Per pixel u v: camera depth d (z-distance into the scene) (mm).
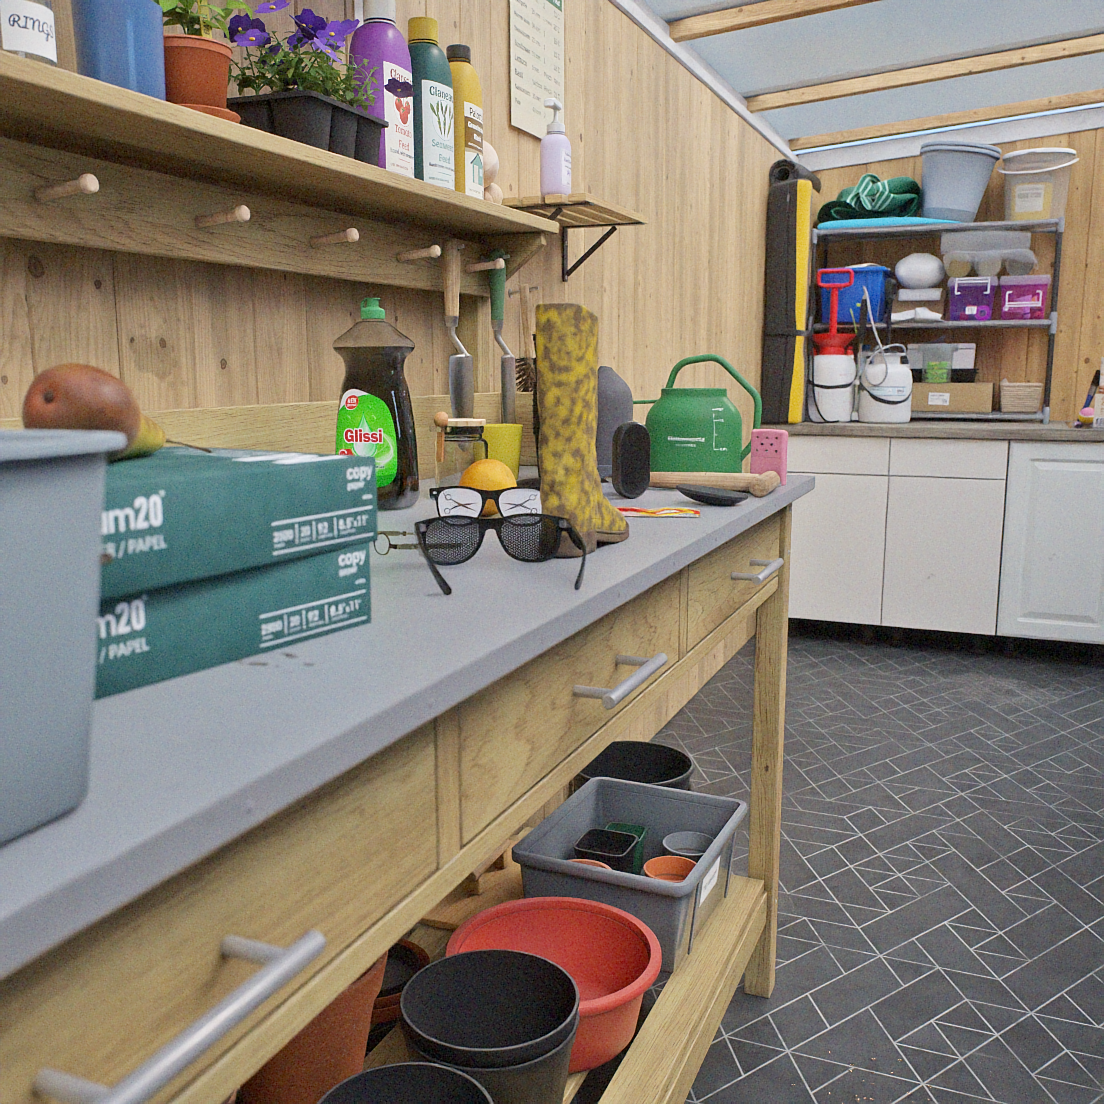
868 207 4456
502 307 1932
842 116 4423
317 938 549
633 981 1524
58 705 436
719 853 1773
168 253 1228
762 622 1858
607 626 1053
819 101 3964
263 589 706
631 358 2923
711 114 3484
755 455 1721
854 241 4747
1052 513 4042
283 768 515
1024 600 4132
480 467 1329
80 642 442
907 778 3012
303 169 1312
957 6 3188
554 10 2295
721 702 3695
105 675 614
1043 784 2968
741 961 1761
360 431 1412
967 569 4189
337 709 595
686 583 1305
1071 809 2800
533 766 906
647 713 3273
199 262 1373
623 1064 1421
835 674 4027
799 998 1966
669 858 1812
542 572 988
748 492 1604
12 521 402
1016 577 4125
